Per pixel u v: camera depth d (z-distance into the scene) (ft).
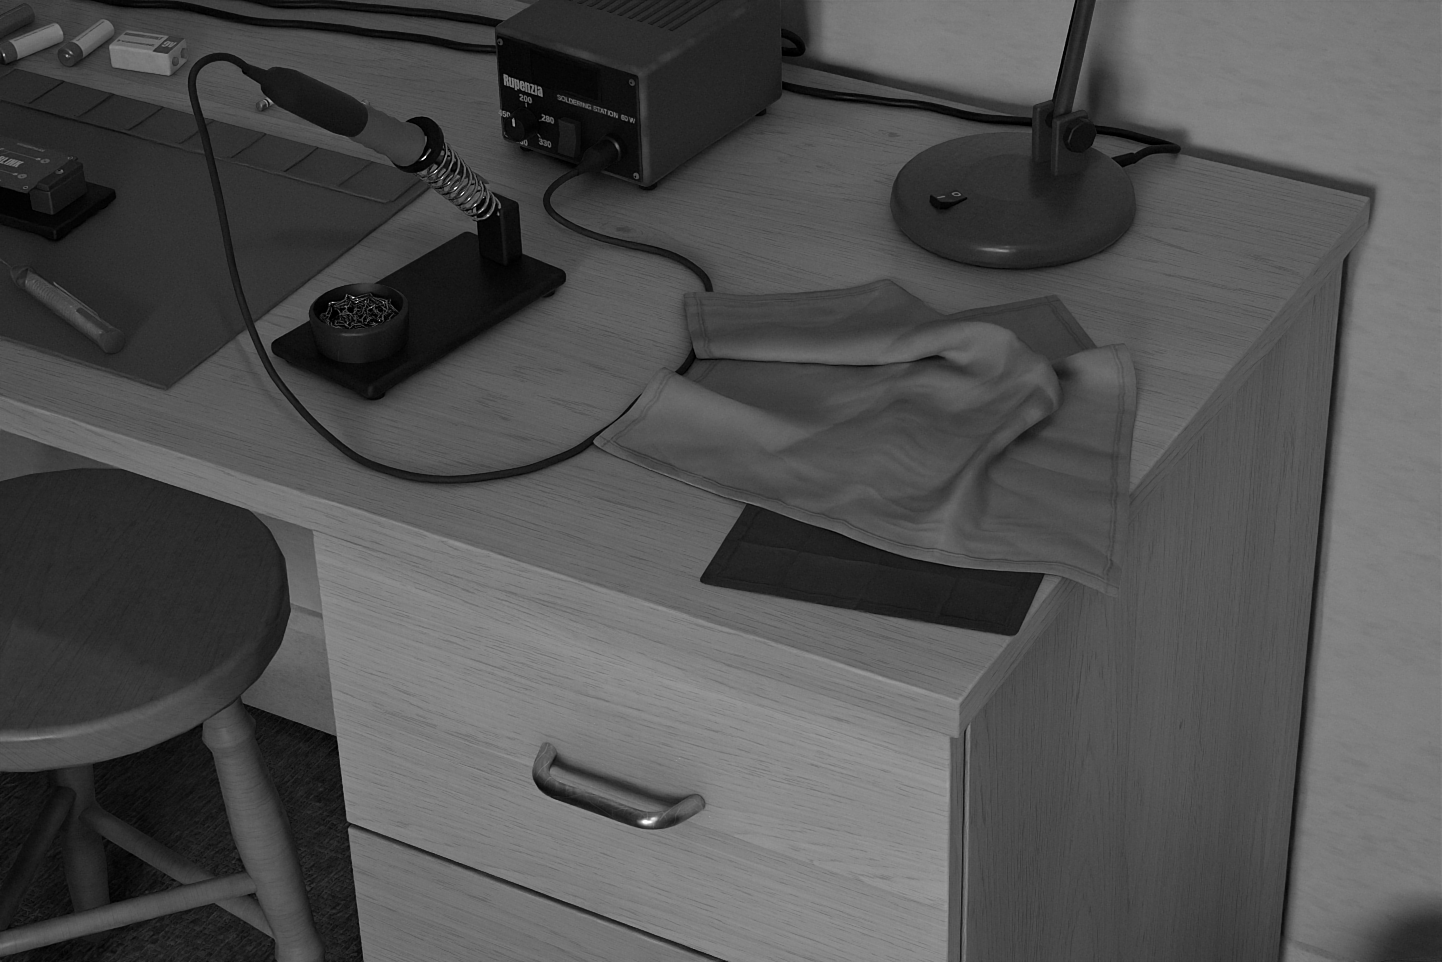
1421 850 7.459
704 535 5.605
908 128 6.847
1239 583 6.555
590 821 5.882
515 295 6.216
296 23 7.317
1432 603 7.090
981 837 5.564
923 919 5.569
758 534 5.598
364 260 6.437
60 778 8.035
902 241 6.445
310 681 9.119
